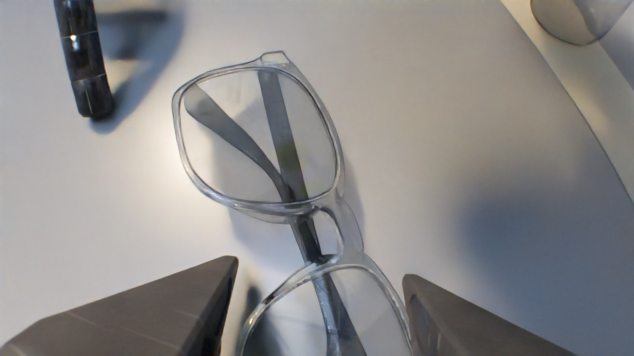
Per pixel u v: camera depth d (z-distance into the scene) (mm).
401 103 133
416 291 92
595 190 118
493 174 122
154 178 125
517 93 134
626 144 124
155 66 144
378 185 122
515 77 136
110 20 156
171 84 140
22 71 148
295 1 154
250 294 110
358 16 149
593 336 100
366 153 126
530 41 143
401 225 117
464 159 124
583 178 120
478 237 114
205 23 151
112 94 139
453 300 86
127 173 126
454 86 135
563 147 125
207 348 63
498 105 132
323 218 118
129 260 115
